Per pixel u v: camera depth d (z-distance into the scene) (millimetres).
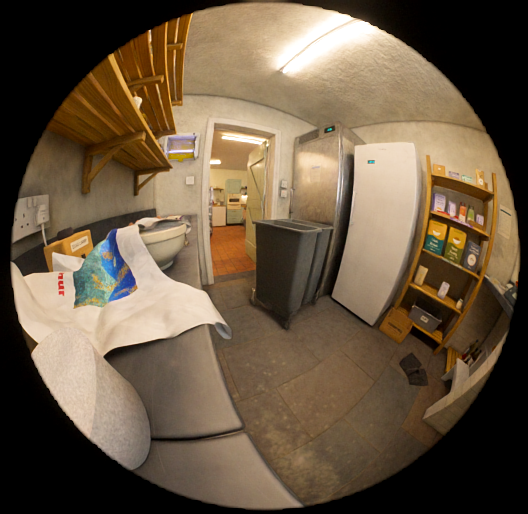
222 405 60
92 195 250
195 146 1040
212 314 159
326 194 1262
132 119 154
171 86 327
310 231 847
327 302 1524
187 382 71
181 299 150
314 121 1445
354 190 1064
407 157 555
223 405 60
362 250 1149
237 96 971
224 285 1774
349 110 949
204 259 1633
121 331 78
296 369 786
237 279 1939
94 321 76
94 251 123
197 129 1039
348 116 1082
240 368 782
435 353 472
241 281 1897
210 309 164
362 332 1046
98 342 58
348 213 1307
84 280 89
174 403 50
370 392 492
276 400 568
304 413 469
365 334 1016
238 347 954
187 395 60
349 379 643
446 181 430
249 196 2410
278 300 1145
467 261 340
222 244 3434
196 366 86
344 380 645
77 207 174
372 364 705
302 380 699
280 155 1571
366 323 1148
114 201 435
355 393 525
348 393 541
